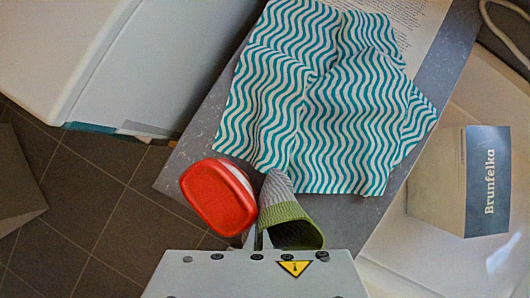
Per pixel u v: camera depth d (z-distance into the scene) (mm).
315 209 470
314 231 302
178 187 471
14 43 221
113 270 1390
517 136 679
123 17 231
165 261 192
